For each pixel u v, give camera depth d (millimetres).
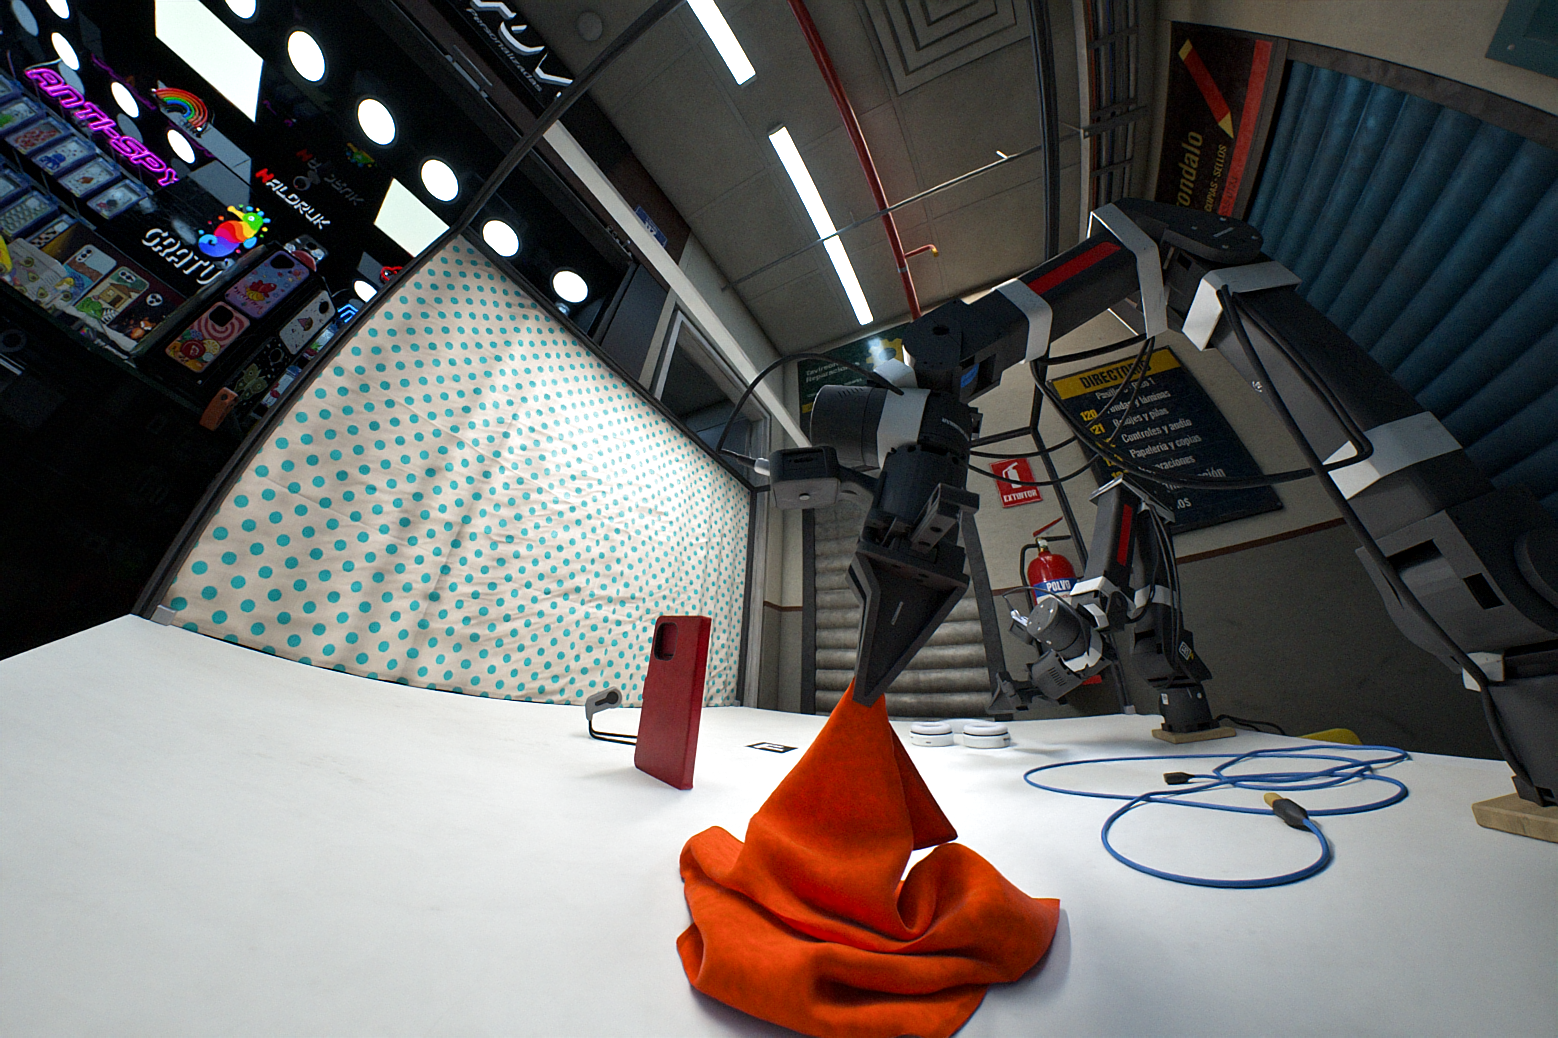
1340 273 468
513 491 661
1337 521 500
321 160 1141
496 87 861
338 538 397
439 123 886
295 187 1178
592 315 1352
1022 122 1117
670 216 1599
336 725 204
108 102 575
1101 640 362
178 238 791
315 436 401
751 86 1210
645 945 89
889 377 252
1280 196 574
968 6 857
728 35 1042
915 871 108
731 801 257
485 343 677
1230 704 524
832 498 247
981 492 1283
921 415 225
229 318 442
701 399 2411
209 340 407
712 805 245
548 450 746
